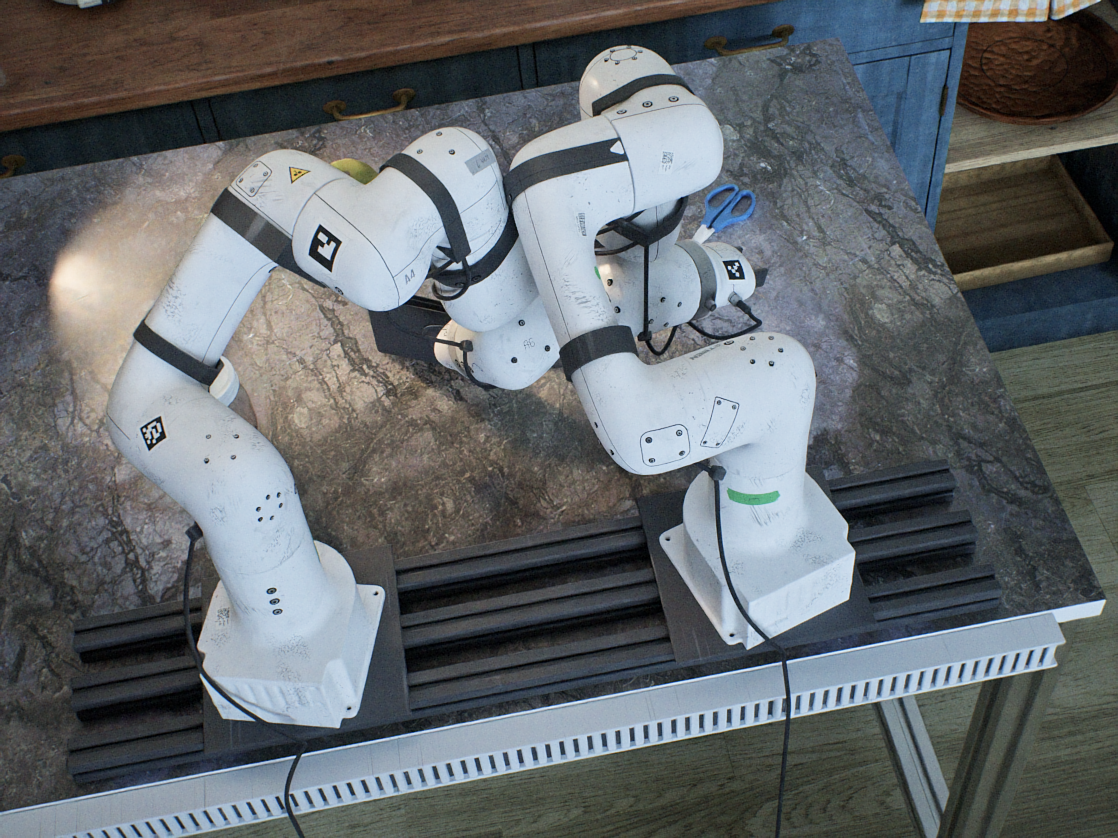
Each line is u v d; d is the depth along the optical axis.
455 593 1.366
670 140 1.123
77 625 1.338
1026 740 1.537
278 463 1.101
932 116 2.202
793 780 2.180
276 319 1.605
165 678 1.296
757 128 1.746
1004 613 1.312
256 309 1.617
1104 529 2.416
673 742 2.233
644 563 1.372
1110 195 2.640
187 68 1.928
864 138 1.722
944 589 1.303
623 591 1.319
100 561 1.418
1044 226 2.712
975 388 1.475
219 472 1.074
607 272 1.360
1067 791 2.139
